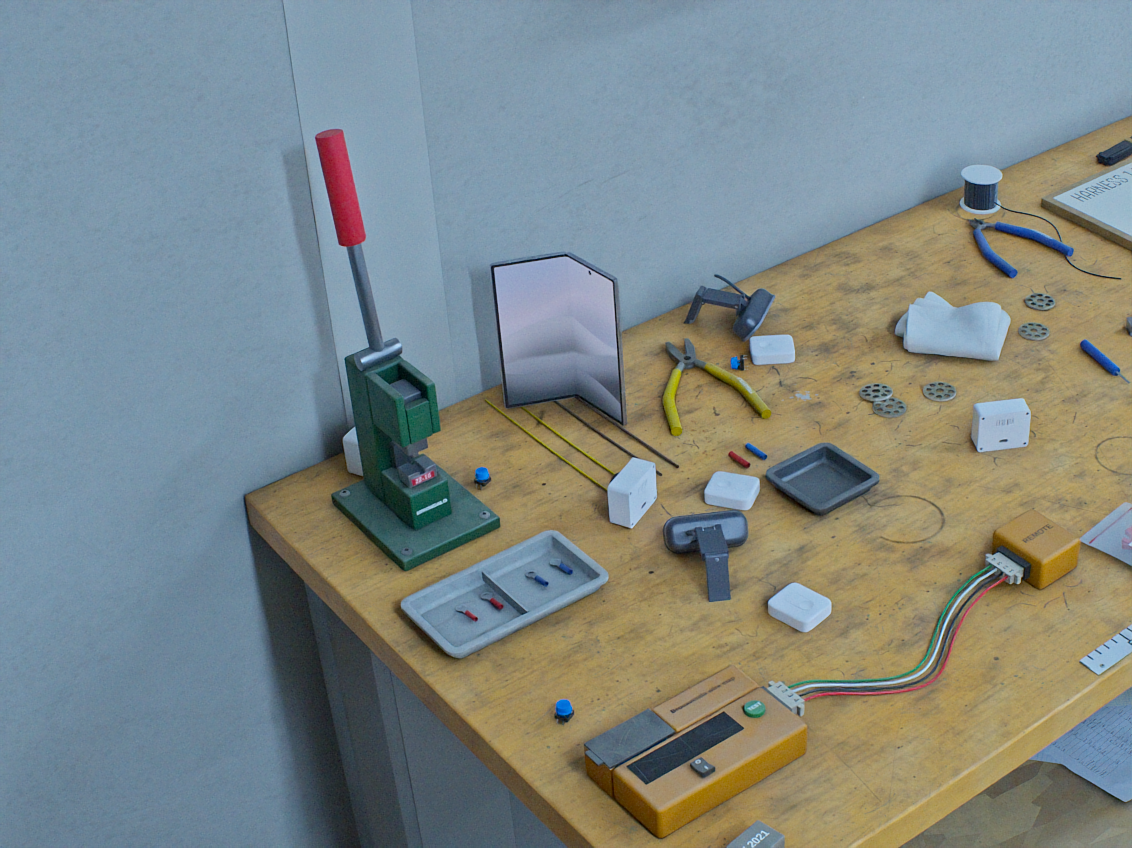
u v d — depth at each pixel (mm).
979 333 1732
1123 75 2164
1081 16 2065
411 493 1537
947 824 2180
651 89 1721
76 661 1608
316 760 1846
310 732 1823
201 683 1709
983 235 1939
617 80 1692
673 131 1762
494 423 1709
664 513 1572
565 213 1726
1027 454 1605
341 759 1867
